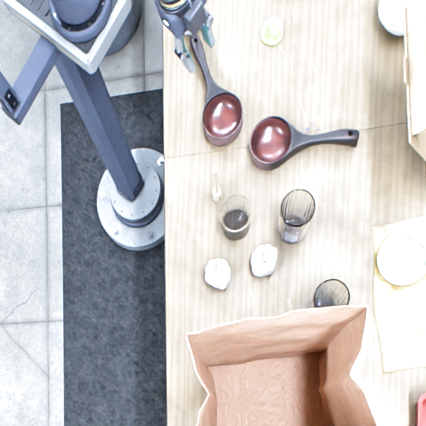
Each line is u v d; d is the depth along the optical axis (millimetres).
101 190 2019
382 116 1011
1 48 2184
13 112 1082
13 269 2137
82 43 1036
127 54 2073
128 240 1989
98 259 2061
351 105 1024
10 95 1047
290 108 1047
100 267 2058
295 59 1049
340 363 812
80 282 2071
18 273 2132
